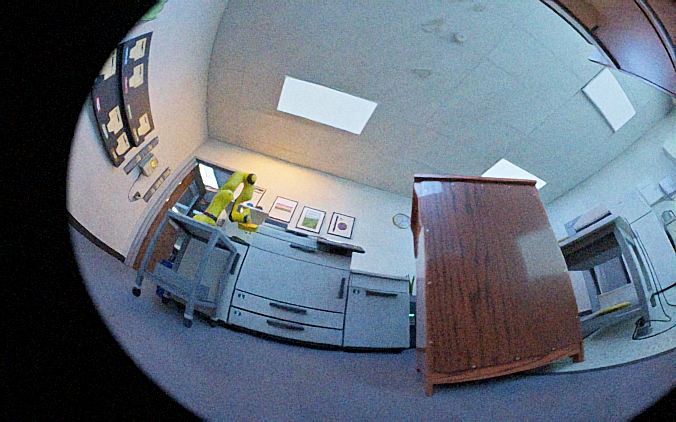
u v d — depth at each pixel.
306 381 0.365
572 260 1.076
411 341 1.632
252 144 2.575
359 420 0.168
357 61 1.748
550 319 0.549
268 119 2.252
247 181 1.369
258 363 0.394
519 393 0.280
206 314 0.729
